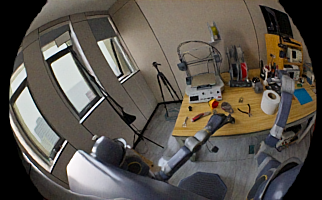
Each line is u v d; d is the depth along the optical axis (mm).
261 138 662
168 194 59
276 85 368
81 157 129
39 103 334
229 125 467
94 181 73
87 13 686
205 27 734
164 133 1626
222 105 582
